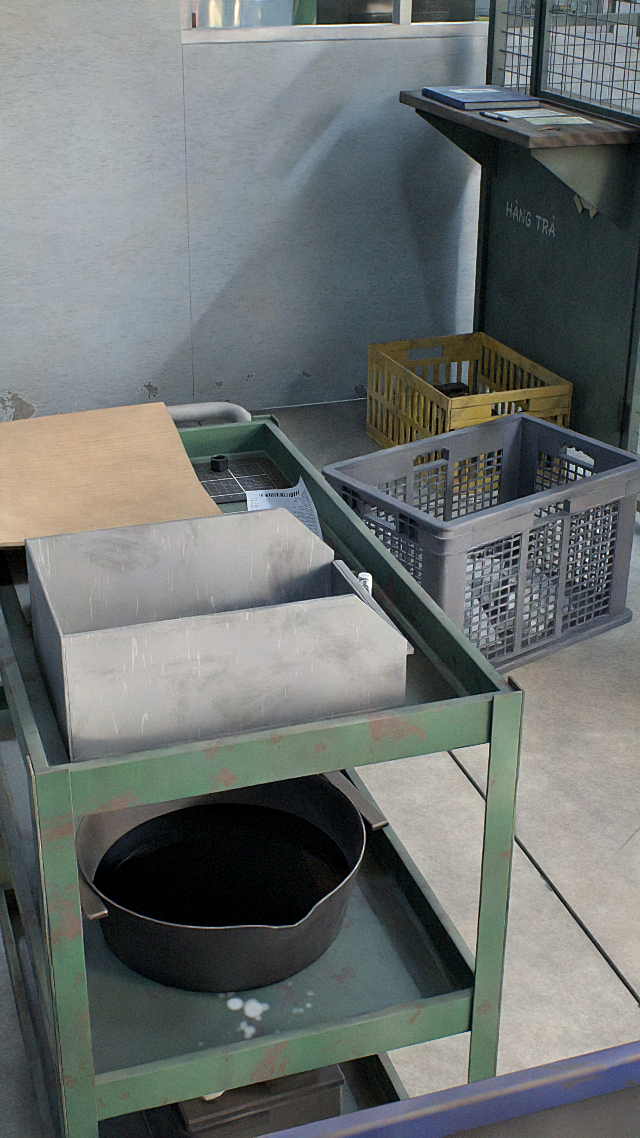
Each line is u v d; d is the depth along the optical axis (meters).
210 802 1.643
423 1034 1.372
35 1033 1.829
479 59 4.161
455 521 2.704
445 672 1.353
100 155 3.933
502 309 4.218
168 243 4.091
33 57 3.776
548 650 2.993
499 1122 0.700
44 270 4.012
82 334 4.120
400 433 3.965
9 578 1.530
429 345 4.146
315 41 3.992
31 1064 1.729
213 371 4.292
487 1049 1.402
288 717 1.260
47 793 1.126
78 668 1.175
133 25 3.823
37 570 1.269
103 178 3.960
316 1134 0.668
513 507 2.770
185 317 4.196
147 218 4.044
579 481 2.890
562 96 3.699
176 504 1.698
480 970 1.355
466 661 1.312
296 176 4.130
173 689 1.211
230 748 1.168
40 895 1.178
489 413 3.709
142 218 4.039
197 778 1.170
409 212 4.284
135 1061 1.346
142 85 3.893
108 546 1.355
